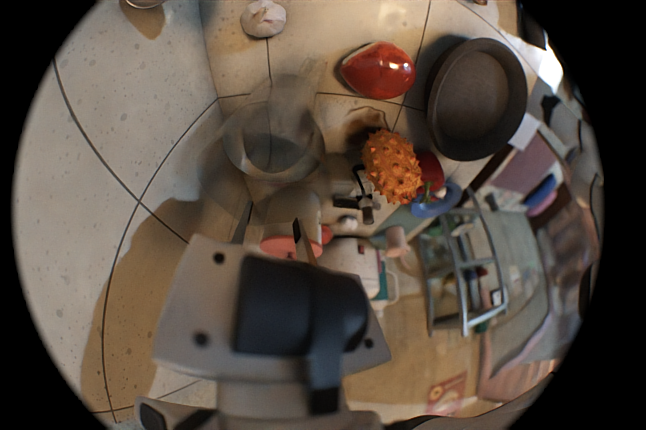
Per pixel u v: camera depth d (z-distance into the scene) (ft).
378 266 2.017
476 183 2.831
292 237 1.060
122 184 0.285
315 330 0.173
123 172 0.283
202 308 0.173
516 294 2.198
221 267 0.239
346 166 1.110
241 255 0.279
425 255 3.075
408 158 0.642
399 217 1.612
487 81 0.387
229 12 0.351
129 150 0.291
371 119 0.802
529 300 1.924
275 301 0.175
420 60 0.488
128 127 0.268
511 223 3.501
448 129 0.693
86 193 0.171
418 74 0.549
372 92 0.562
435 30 0.338
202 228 0.718
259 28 0.372
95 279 0.178
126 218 0.305
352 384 1.844
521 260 2.722
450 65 0.357
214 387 0.581
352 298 0.228
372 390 1.744
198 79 0.510
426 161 0.829
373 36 0.449
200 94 0.558
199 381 0.466
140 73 0.235
